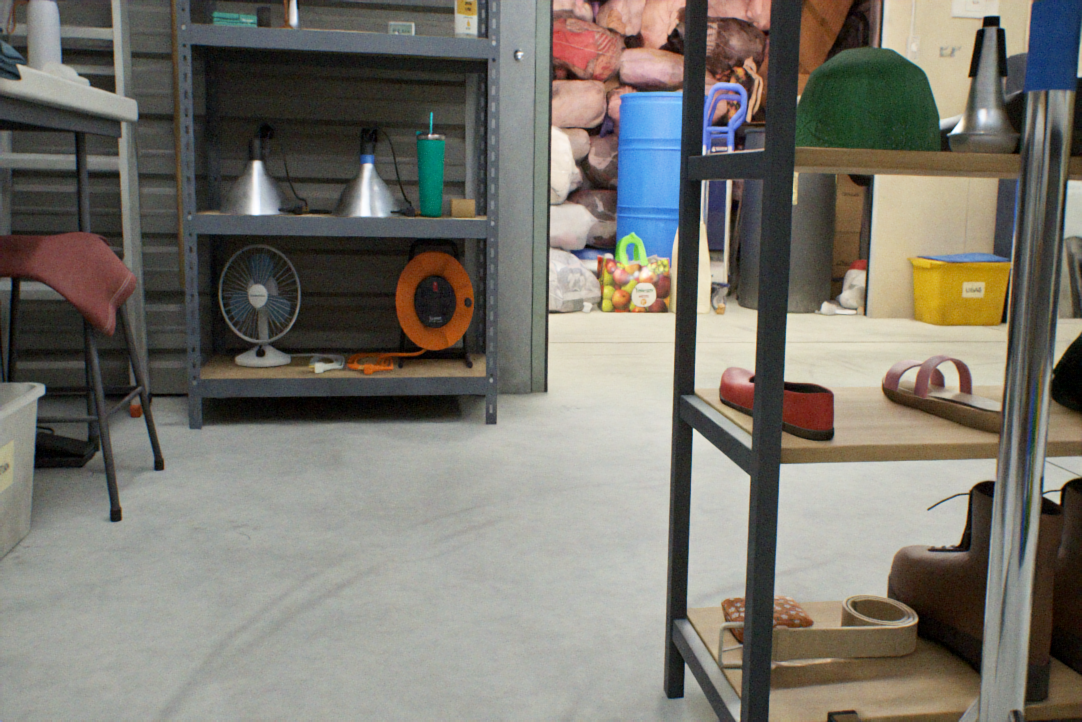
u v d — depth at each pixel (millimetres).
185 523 1955
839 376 3710
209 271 3035
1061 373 1264
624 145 5847
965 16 5339
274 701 1296
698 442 2685
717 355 4114
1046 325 642
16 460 1782
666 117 5670
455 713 1278
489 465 2414
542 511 2082
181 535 1889
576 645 1477
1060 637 1207
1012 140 1040
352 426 2764
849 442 1038
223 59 2939
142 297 2900
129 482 2207
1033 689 1109
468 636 1497
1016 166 1017
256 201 2680
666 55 6450
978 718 697
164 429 2678
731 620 1254
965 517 2113
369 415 2899
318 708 1282
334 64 2995
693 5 1213
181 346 3051
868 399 1259
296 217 2664
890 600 1290
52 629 1485
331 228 2683
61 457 2299
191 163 2599
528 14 3102
